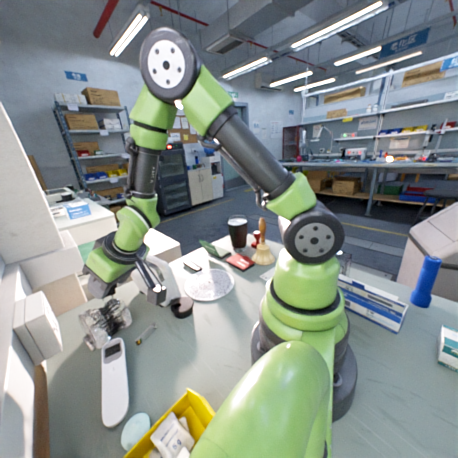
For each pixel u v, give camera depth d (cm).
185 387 36.9
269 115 606.8
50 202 183.5
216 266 72.8
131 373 40.1
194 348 43.8
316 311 28.5
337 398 29.7
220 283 63.0
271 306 31.6
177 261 78.2
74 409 35.7
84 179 294.8
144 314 54.1
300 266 27.5
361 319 47.2
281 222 29.4
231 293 59.1
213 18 362.9
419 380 35.7
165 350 43.9
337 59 432.3
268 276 64.8
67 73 296.0
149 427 31.7
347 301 49.4
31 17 267.4
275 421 6.0
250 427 5.8
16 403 25.4
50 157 301.4
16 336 32.5
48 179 304.9
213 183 470.4
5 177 49.5
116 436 31.9
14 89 268.0
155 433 29.0
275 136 644.9
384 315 43.9
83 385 39.0
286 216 25.8
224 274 67.2
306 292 27.7
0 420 21.6
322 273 26.9
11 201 51.0
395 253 213.3
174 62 21.4
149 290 33.2
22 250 54.1
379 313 44.5
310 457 14.6
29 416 27.5
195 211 407.6
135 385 38.0
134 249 34.1
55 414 35.5
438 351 38.4
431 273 46.2
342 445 29.1
